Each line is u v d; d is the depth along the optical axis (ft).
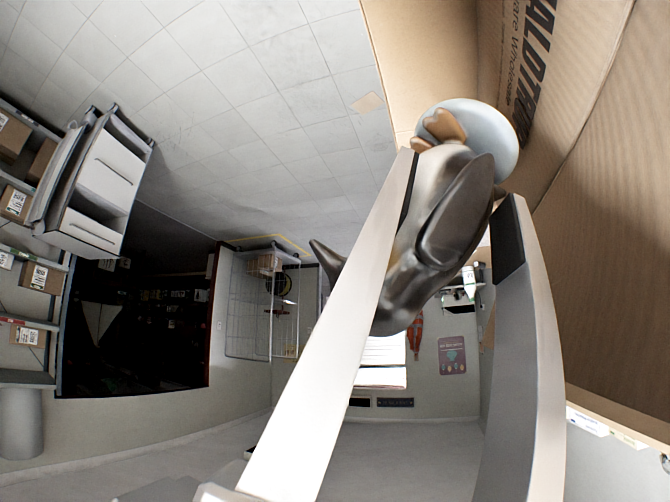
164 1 2.203
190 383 14.793
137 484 3.710
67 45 2.166
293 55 3.464
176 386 10.897
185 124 4.619
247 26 2.893
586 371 0.194
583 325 0.239
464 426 9.379
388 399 11.403
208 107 4.291
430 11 0.733
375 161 6.196
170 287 18.041
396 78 1.053
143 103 3.864
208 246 12.108
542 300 0.189
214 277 10.761
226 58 3.360
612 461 1.592
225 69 3.557
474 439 7.855
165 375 15.602
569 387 2.167
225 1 2.458
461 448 7.302
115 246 3.866
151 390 12.404
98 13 1.955
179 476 4.746
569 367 0.235
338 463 6.963
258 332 13.138
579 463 2.243
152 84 3.515
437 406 10.707
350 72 3.821
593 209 0.288
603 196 0.259
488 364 9.029
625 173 0.203
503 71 0.677
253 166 6.243
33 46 1.847
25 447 1.939
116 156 3.821
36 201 2.506
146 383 13.657
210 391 9.103
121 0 1.938
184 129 4.750
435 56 0.926
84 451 3.639
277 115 4.692
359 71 3.802
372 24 0.805
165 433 6.478
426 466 6.394
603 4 0.178
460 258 0.266
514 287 0.223
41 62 2.170
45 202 2.484
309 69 3.739
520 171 0.777
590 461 2.010
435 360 11.508
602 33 0.210
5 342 2.678
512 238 0.244
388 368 23.320
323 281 20.191
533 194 0.696
